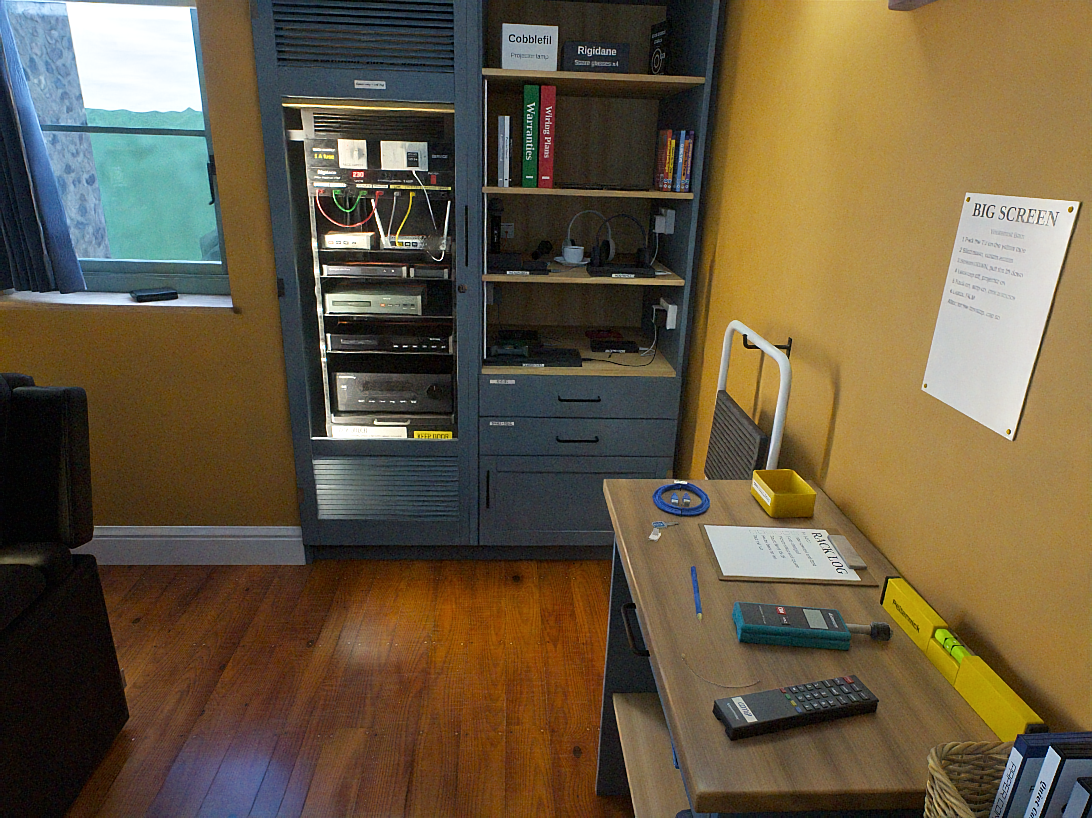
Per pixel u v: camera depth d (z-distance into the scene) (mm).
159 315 2305
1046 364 850
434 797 1700
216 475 2510
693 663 928
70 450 1611
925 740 816
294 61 2050
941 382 1048
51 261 2265
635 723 1525
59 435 1604
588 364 2500
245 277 2277
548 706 1992
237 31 2036
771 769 770
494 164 2830
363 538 2585
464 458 2495
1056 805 566
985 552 953
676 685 888
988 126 958
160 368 2366
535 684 2074
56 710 1556
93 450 2454
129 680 2036
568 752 1841
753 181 1867
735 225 2009
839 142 1387
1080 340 800
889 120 1206
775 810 750
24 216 2220
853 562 1153
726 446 1717
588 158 2840
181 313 2306
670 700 864
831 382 1407
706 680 896
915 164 1128
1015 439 899
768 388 1742
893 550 1176
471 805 1682
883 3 1230
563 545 2639
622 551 1214
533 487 2555
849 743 808
